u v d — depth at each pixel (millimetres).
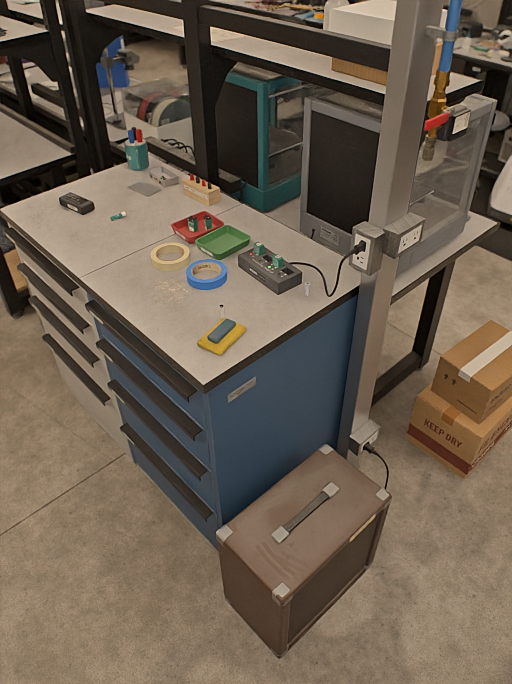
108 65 2520
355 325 1525
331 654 1621
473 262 3150
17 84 2821
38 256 1691
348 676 1574
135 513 1986
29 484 2079
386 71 1218
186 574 1814
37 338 2706
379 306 1469
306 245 1609
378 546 1879
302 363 1465
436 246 1796
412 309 2836
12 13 2592
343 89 1380
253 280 1483
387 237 1275
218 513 1594
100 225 1713
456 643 1634
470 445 1957
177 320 1363
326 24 1553
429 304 2245
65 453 2187
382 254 1317
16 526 1947
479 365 1907
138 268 1533
